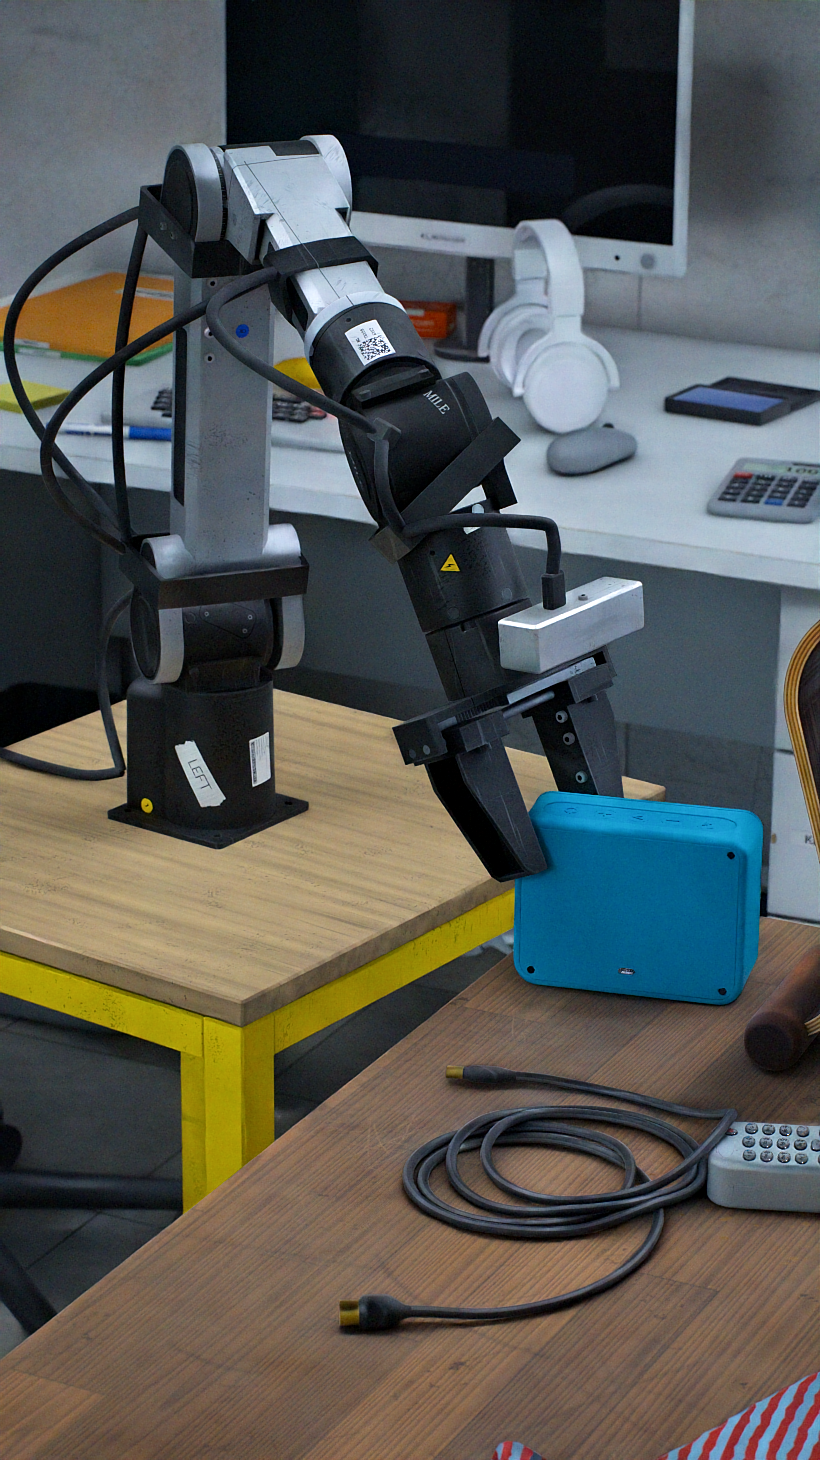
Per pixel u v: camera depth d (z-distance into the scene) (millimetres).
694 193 3986
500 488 1852
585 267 3774
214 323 1844
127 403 3687
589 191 3744
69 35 4288
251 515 2153
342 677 4379
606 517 3354
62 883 2130
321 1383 1491
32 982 2067
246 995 1978
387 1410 1471
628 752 4232
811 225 3935
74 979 2045
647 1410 1472
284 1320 1541
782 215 3947
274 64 3867
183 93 4241
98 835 2204
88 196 4342
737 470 3445
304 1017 2023
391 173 3841
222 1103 1999
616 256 3752
